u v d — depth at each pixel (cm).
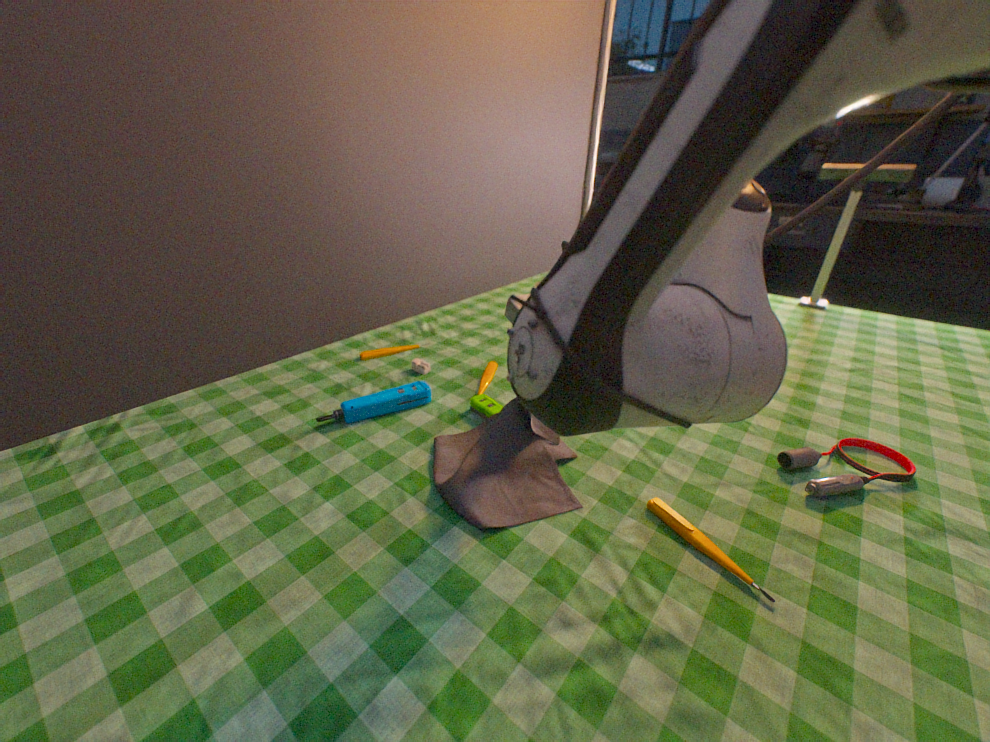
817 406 71.1
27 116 50.5
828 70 15.1
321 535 45.5
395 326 99.3
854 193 105.7
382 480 53.1
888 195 195.1
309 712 31.5
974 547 46.3
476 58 96.9
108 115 55.3
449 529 46.5
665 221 18.4
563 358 22.9
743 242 26.3
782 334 27.4
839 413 69.3
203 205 65.5
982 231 206.0
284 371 78.3
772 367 26.6
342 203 82.4
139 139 58.1
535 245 137.0
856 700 33.1
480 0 93.2
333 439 60.4
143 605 38.5
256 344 77.8
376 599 39.2
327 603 38.8
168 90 58.9
